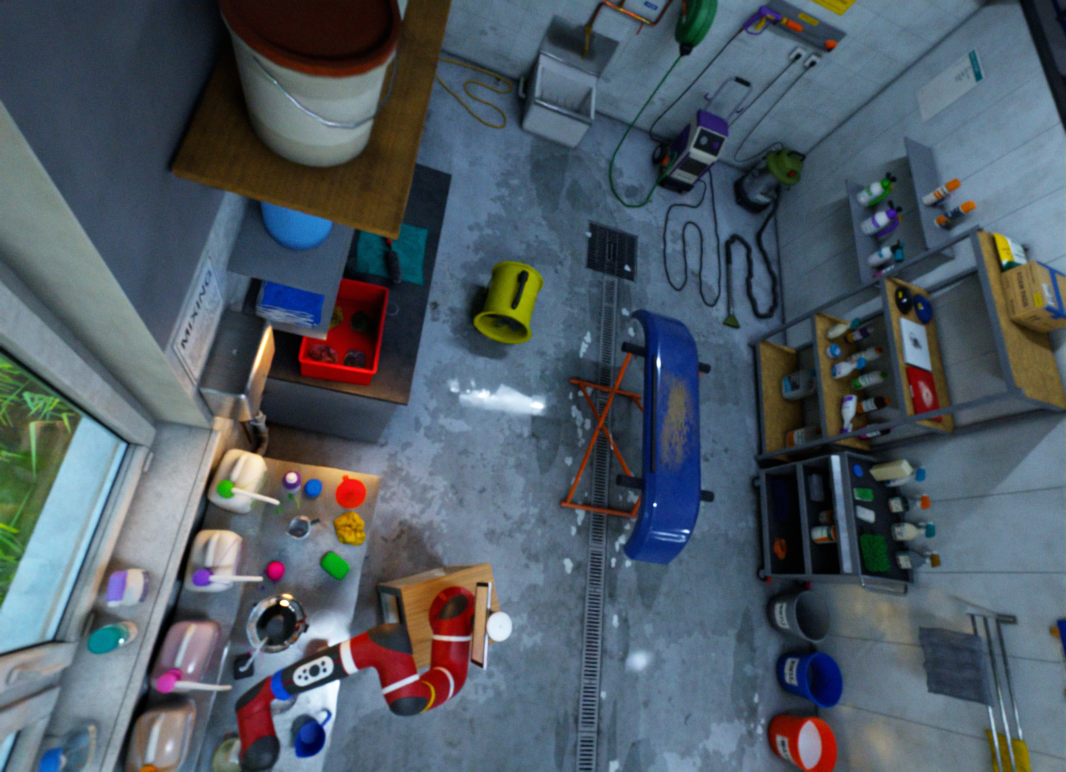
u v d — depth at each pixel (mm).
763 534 3891
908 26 3915
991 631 2906
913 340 3390
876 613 3503
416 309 2670
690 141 4449
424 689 1587
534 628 3261
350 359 2450
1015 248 3011
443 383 3553
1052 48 3951
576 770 3094
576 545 3516
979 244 3007
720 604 3739
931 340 3485
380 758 2793
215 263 1449
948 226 3623
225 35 1137
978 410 3204
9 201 723
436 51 1309
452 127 4248
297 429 3155
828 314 4063
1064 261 2966
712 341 4476
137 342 1157
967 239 3485
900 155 4095
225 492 1791
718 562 3838
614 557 3580
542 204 4315
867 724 3402
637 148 4900
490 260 3979
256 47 837
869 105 4481
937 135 3845
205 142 1036
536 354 3862
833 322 4050
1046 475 2832
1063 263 2968
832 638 3748
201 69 1056
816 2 3825
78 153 722
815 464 3725
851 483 3390
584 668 3290
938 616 3162
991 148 3470
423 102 1246
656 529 2857
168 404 1599
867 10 3843
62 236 791
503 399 3664
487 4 4083
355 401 2545
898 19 3877
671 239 4685
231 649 1990
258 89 938
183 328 1301
